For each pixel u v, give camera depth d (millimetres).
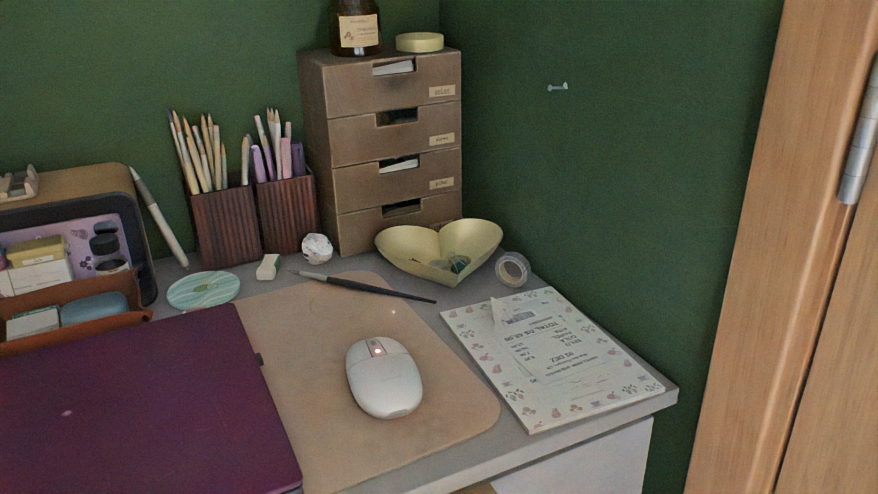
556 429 531
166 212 799
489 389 575
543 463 538
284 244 808
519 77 706
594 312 671
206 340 592
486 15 741
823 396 447
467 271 721
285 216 794
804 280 424
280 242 804
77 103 710
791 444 481
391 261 754
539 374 585
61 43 682
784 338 446
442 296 721
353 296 721
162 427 497
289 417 547
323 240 785
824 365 441
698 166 503
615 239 615
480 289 733
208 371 554
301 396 571
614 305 638
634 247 592
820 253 418
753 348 472
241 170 750
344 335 654
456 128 800
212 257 774
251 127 802
